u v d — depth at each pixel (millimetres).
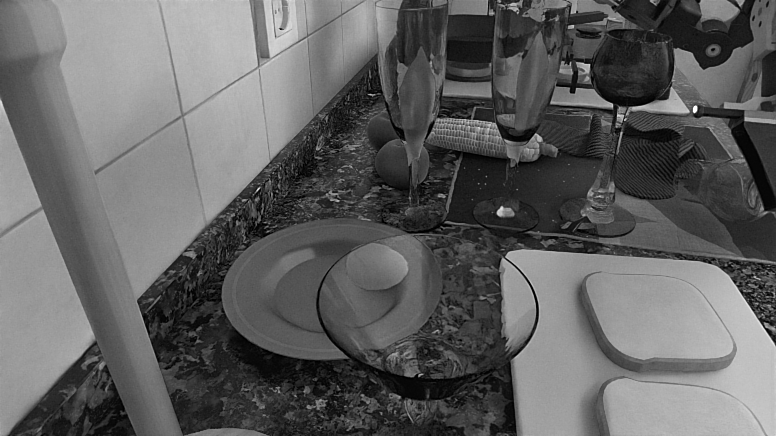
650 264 492
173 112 432
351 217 588
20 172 297
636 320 410
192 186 472
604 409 339
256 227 571
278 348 393
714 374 378
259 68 572
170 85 423
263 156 608
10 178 291
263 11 544
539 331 418
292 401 375
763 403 355
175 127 437
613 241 544
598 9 1472
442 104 903
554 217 584
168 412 226
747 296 470
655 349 383
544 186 647
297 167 667
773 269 503
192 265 455
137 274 411
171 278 432
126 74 372
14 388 308
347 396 379
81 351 360
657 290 441
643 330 401
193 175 472
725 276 476
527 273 482
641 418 332
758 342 404
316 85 747
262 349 418
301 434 351
